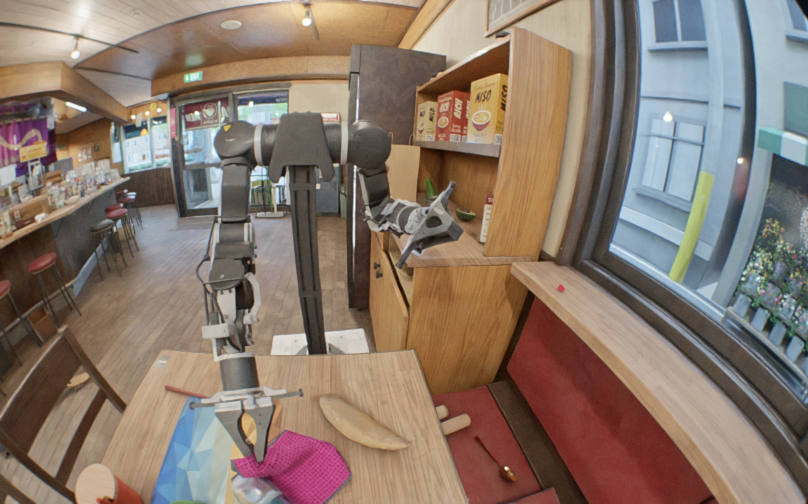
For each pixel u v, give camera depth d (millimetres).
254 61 2857
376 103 1315
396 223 514
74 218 1610
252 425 400
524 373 717
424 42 1683
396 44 2625
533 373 675
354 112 1319
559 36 507
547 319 635
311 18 1835
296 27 2031
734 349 200
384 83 1271
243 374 306
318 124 496
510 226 675
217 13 1380
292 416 438
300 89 3468
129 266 2160
